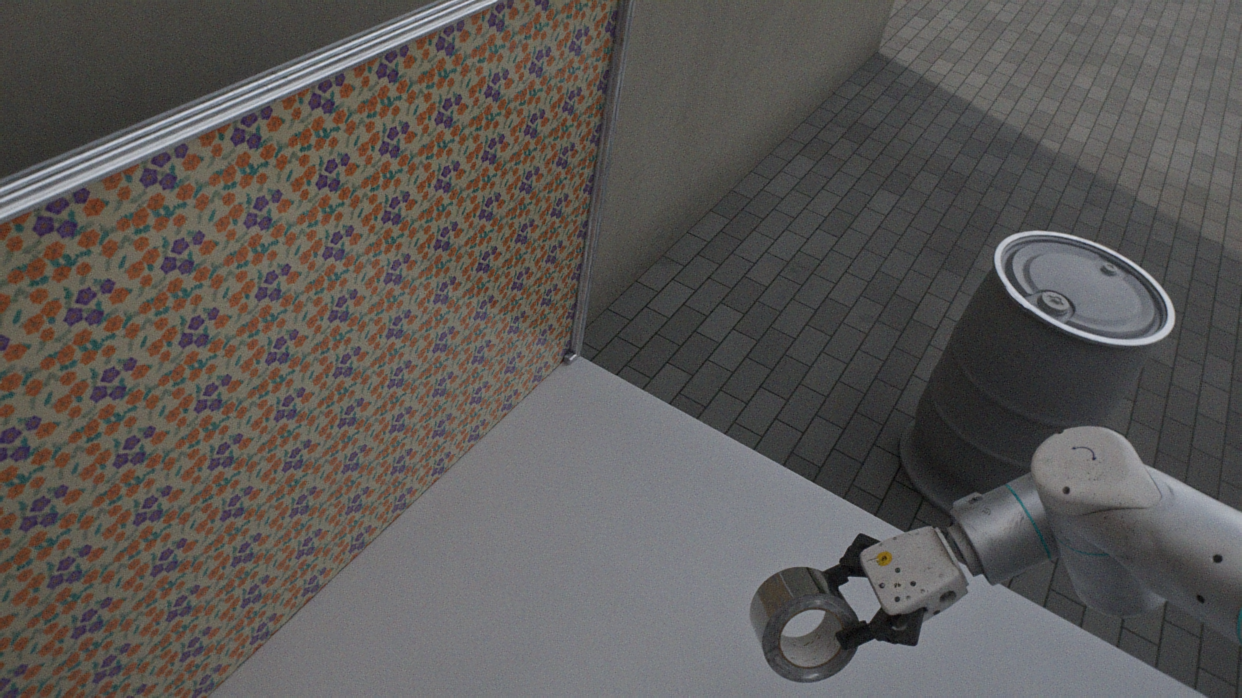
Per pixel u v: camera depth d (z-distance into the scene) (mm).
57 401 862
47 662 1008
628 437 1799
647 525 1650
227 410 1077
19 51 1094
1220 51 5993
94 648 1065
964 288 3636
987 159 4456
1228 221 4332
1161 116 5109
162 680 1209
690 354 3130
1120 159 4652
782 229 3766
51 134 1175
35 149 1165
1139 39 5950
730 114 3479
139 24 1213
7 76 1095
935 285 3624
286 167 982
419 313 1349
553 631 1472
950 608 1608
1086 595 1015
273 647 1389
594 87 1501
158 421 988
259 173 952
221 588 1230
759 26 3320
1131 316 2353
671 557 1607
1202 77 5618
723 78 3237
